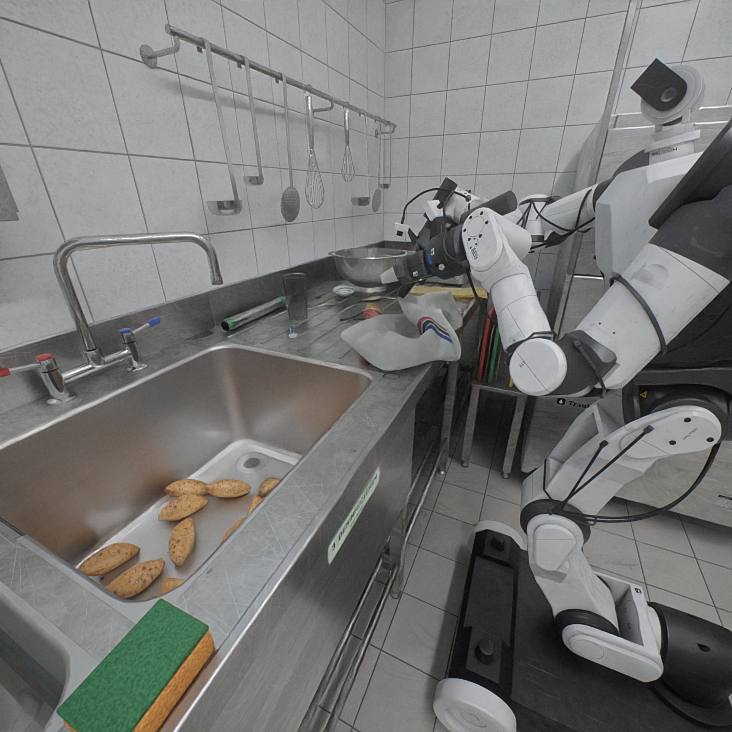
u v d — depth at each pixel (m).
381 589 1.284
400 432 0.795
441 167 2.029
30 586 0.394
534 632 1.000
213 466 1.067
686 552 1.400
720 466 1.281
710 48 1.437
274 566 0.413
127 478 0.848
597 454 0.671
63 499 0.728
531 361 0.479
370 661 1.085
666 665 0.822
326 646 0.606
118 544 0.786
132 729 0.260
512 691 0.881
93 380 0.839
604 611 0.872
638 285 0.401
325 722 0.960
